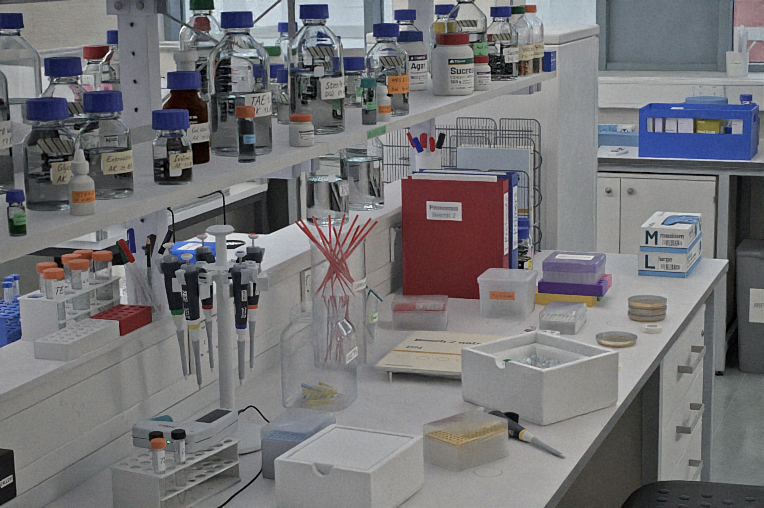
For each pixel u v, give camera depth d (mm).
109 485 2460
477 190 3656
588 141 4649
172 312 2613
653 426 3415
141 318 2574
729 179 6039
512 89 3612
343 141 2635
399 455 2325
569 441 2634
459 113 4397
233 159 2382
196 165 2323
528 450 2591
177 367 2762
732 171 6016
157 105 2677
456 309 3614
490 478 2458
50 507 2366
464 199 3672
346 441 2386
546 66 3935
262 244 3284
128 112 2675
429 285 3748
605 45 7161
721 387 6042
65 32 7816
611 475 3517
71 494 2422
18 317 3475
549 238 4372
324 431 2435
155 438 2300
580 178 4577
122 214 1947
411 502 2358
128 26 2641
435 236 3717
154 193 2059
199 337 2815
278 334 3169
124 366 2583
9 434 2275
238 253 2505
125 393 2591
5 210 1944
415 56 3451
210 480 2458
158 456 2289
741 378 6162
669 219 4002
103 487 2451
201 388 2861
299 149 2487
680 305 3610
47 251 5449
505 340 2920
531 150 4189
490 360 2801
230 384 2633
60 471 2415
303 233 3403
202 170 2268
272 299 3134
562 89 4309
